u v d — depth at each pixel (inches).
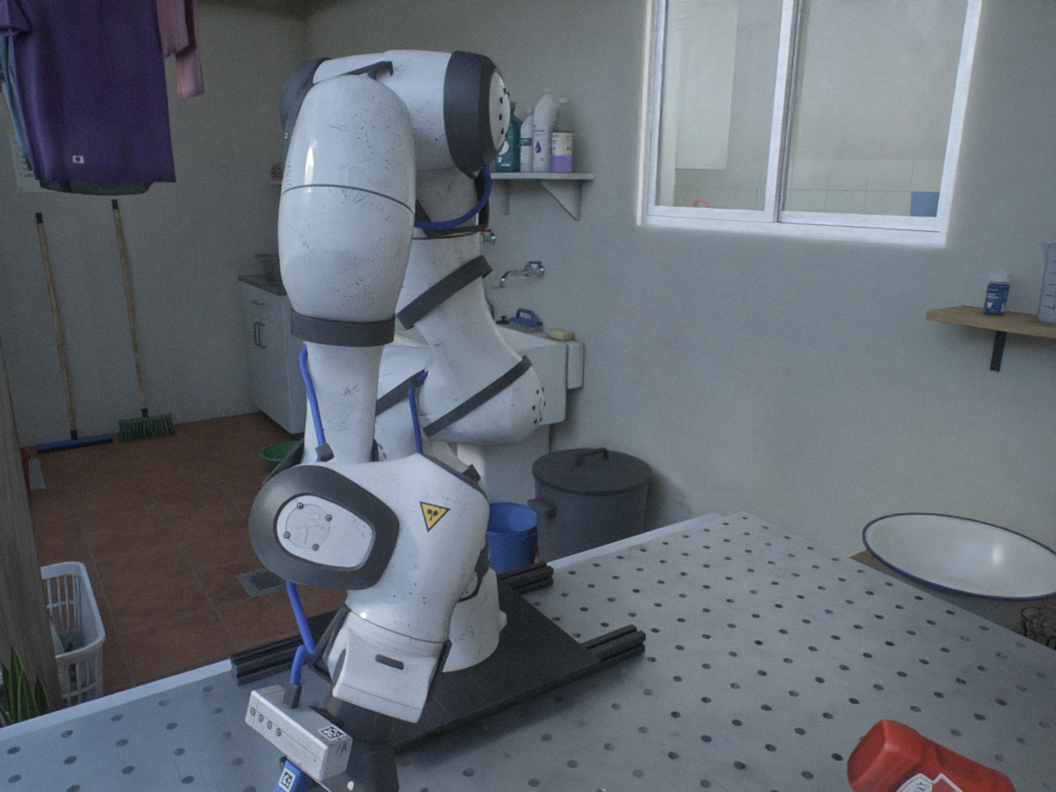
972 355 67.25
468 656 37.82
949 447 70.05
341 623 23.77
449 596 23.86
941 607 46.51
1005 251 63.91
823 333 79.01
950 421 69.64
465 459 118.37
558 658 38.65
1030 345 63.37
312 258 23.69
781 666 40.62
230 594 108.93
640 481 94.63
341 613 23.52
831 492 80.92
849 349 76.86
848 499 79.37
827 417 80.03
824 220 79.21
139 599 107.35
